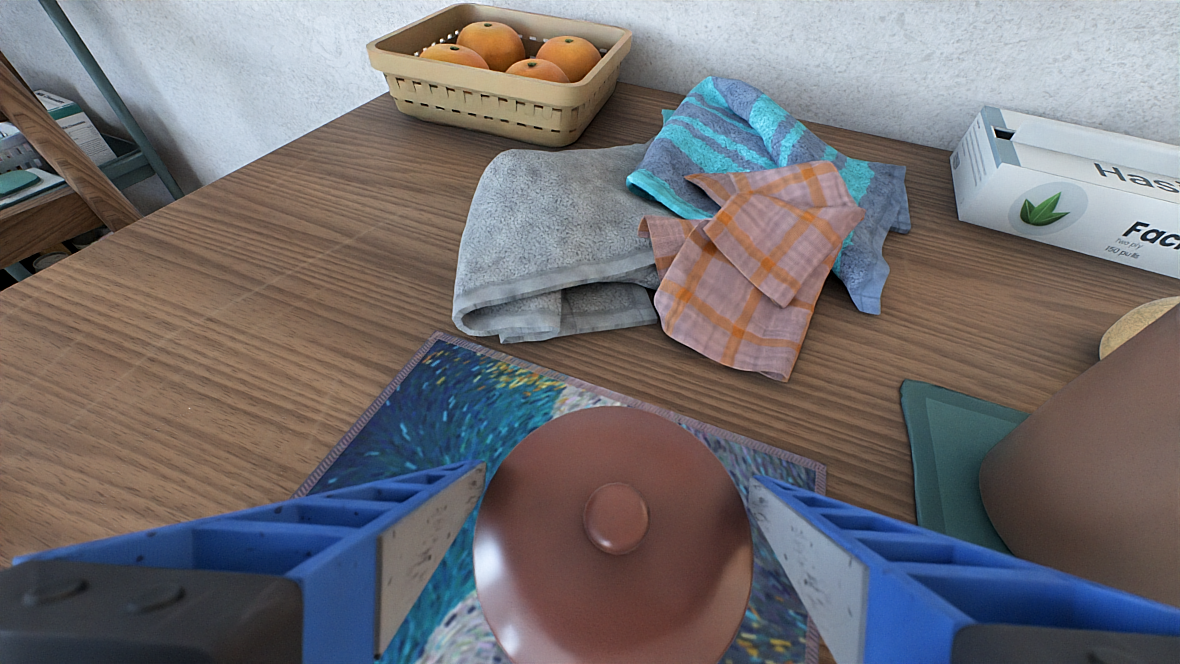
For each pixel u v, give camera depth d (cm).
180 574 5.5
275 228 28.4
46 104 72.7
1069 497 15.1
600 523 10.1
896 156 41.0
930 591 6.0
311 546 7.0
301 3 57.1
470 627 15.1
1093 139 31.7
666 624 10.6
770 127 31.8
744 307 25.1
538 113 34.9
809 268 25.7
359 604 6.8
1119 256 31.8
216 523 7.2
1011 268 30.7
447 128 38.9
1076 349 25.9
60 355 21.2
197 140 82.4
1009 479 17.4
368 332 23.3
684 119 33.8
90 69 71.5
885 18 39.0
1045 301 28.6
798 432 21.1
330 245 27.7
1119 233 30.9
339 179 32.6
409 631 14.9
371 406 20.3
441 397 20.9
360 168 33.7
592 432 13.1
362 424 19.7
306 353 22.2
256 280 25.3
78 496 17.1
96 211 49.3
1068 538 15.3
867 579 7.0
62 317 22.7
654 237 24.7
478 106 35.9
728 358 23.4
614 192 27.9
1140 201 29.4
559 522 11.6
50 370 20.6
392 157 35.1
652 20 45.1
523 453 13.1
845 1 39.2
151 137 86.6
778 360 22.9
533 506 11.9
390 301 24.9
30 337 21.8
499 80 33.2
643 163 29.8
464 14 45.0
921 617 5.8
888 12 38.7
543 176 26.1
